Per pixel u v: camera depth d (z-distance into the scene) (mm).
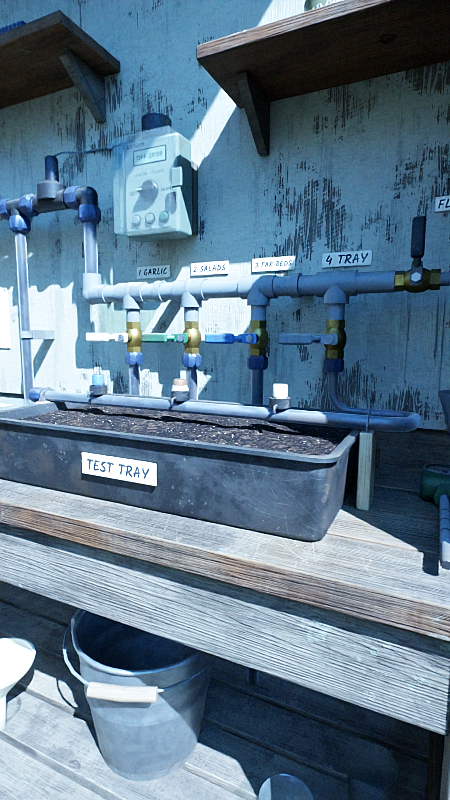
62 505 494
